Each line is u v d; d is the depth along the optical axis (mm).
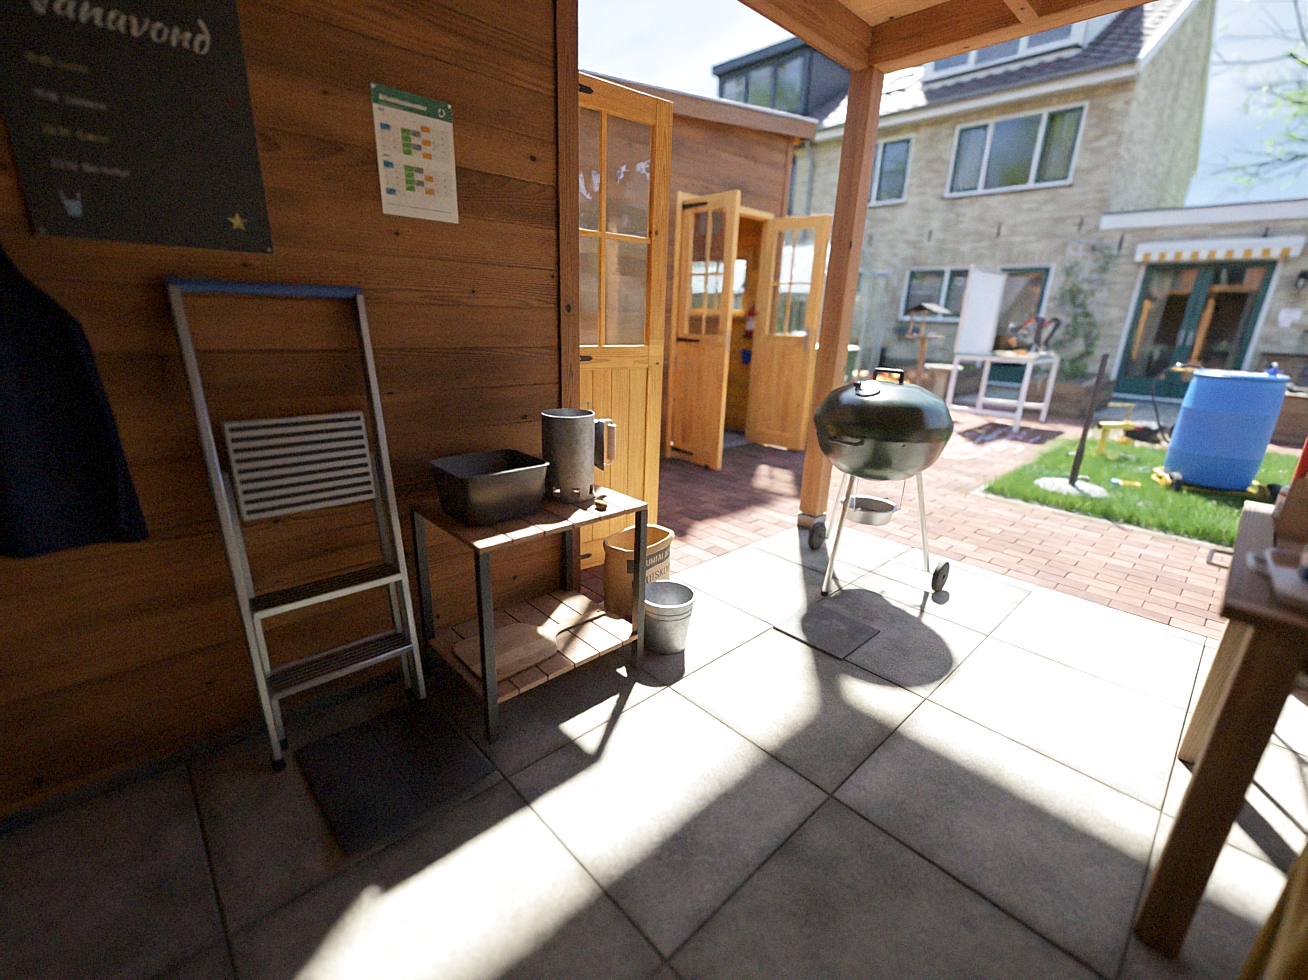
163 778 1463
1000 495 4186
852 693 1898
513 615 2028
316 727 1658
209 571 1449
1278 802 1518
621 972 1071
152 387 1290
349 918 1147
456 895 1200
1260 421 4023
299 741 1603
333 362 1526
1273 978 642
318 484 1484
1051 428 7090
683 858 1300
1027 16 2181
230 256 1328
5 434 1109
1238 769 1006
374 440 1586
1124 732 1761
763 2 2152
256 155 1309
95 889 1185
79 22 1086
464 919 1153
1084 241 10206
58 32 1072
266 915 1153
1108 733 1754
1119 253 9852
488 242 1734
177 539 1389
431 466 1624
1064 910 1215
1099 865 1320
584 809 1418
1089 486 4231
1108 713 1846
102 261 1189
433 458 1780
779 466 4783
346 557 1672
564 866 1271
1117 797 1514
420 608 1837
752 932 1149
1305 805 1511
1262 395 3980
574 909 1180
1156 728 1784
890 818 1425
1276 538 1274
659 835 1355
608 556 2176
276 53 1297
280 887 1203
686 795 1471
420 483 1771
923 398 2329
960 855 1332
